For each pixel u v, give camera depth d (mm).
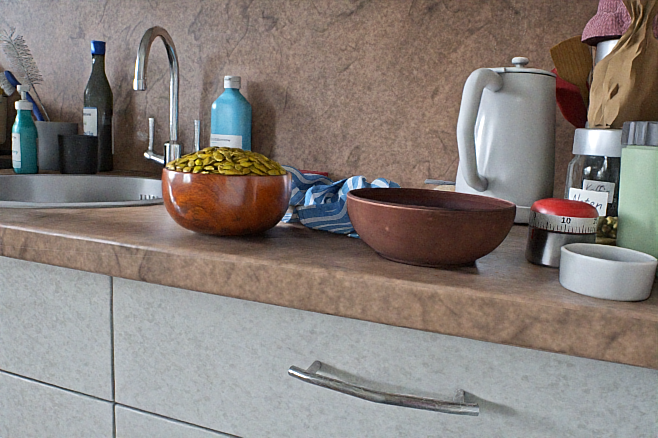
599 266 395
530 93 725
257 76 1082
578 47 781
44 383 606
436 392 446
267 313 490
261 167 537
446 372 440
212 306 510
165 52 1147
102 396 574
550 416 417
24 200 983
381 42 989
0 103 1198
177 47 1135
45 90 1274
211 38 1105
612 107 576
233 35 1088
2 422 637
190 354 526
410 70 978
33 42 1268
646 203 472
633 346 368
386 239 454
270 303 463
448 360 438
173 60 1062
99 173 1137
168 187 528
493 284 424
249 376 506
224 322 507
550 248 487
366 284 429
